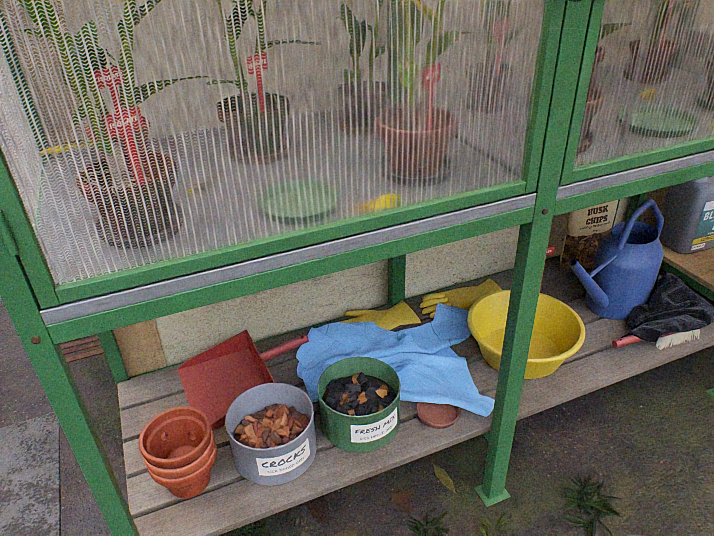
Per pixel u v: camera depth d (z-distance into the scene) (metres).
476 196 0.834
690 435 1.446
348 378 1.242
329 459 1.156
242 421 1.179
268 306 1.496
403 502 1.310
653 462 1.383
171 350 1.446
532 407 1.256
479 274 1.749
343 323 1.492
